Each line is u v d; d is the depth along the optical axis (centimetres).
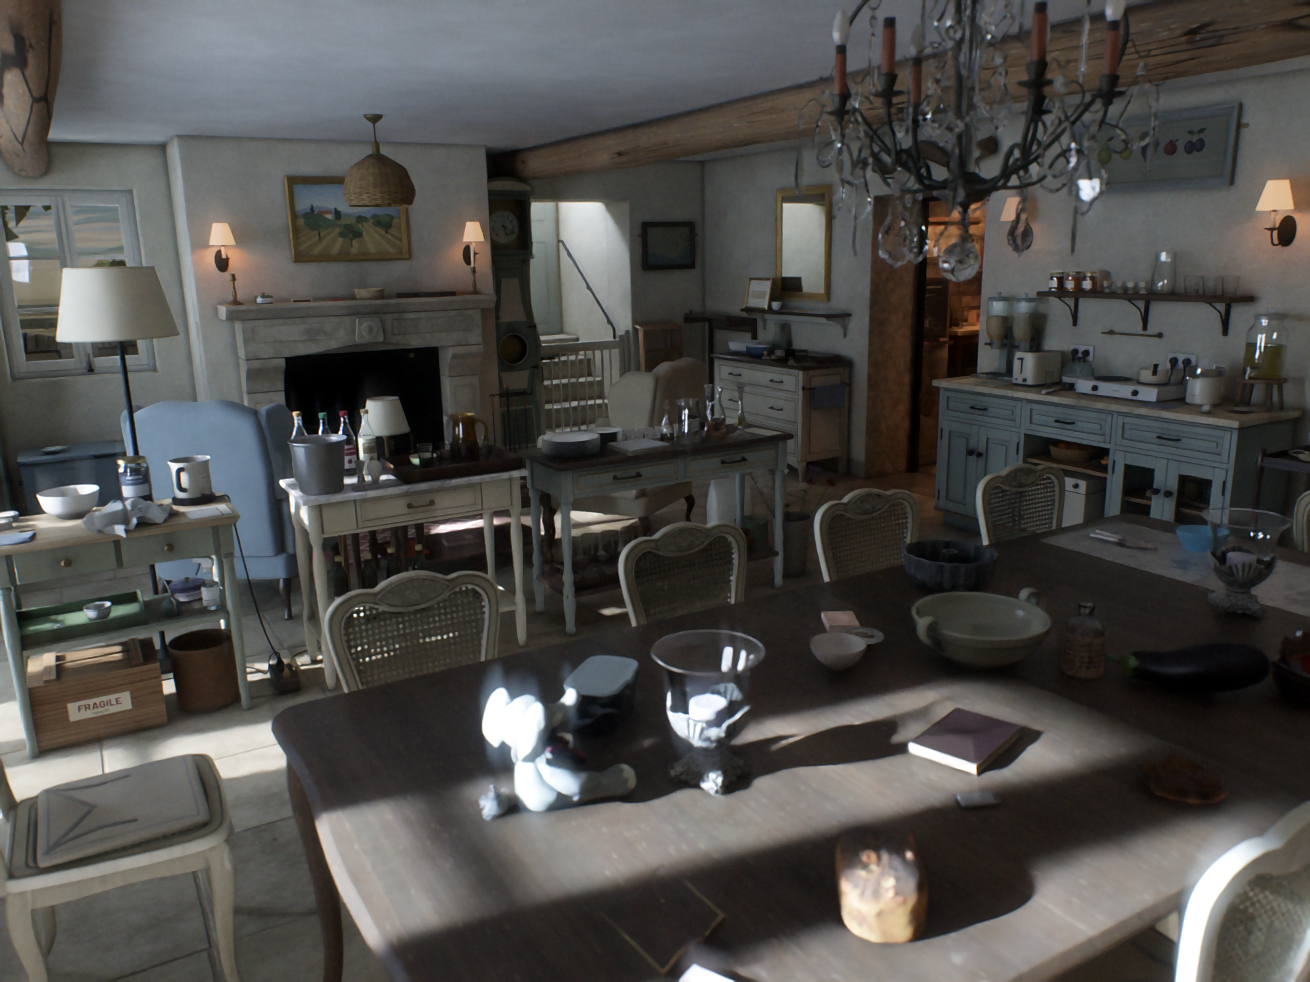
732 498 578.5
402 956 139.6
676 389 567.2
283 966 247.3
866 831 150.3
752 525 558.7
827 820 170.5
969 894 150.4
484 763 191.8
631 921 145.9
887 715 208.1
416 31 339.2
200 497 384.9
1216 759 187.8
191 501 382.5
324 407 730.4
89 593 526.8
